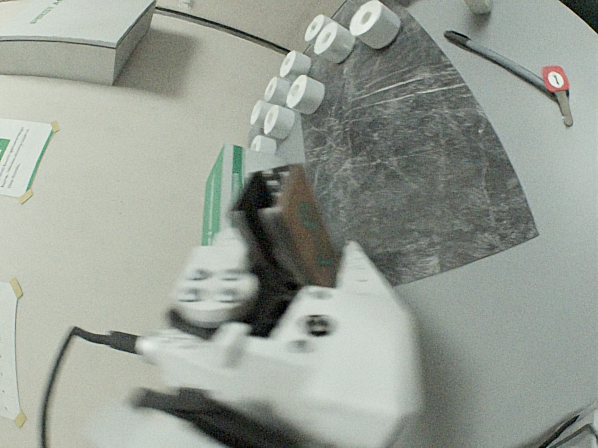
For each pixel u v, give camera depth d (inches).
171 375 2.09
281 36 74.72
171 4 56.39
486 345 6.40
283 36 74.79
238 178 16.90
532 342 5.15
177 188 23.06
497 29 6.46
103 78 20.86
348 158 13.63
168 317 2.59
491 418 5.41
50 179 16.14
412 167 10.02
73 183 17.43
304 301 2.81
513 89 6.31
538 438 3.78
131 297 17.61
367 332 2.38
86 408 12.07
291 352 2.13
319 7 65.11
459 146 8.21
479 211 7.39
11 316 10.92
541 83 5.16
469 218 7.69
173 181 23.06
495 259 6.75
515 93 6.26
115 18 18.37
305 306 2.73
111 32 17.64
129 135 21.89
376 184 11.67
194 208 23.34
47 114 16.97
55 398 10.86
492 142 7.08
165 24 29.67
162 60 27.13
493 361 6.05
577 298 4.26
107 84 21.76
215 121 28.24
